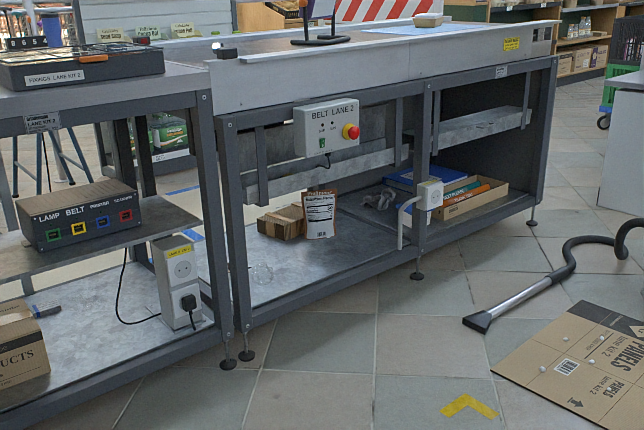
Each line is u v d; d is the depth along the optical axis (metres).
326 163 1.974
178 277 1.617
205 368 1.756
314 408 1.580
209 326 1.705
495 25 2.414
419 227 2.137
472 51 2.108
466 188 2.630
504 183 2.618
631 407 1.541
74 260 1.397
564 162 3.531
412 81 1.937
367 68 1.812
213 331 1.684
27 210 1.422
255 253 2.134
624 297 2.071
